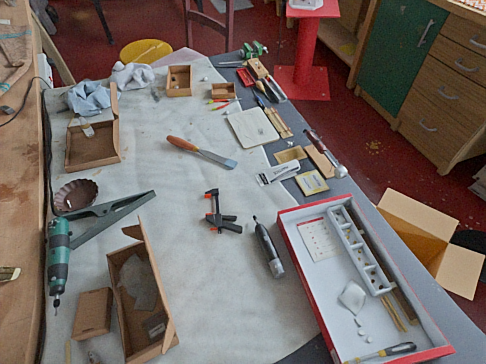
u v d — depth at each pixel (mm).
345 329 735
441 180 1961
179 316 757
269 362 697
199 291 793
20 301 773
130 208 927
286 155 1077
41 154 1085
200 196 975
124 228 755
